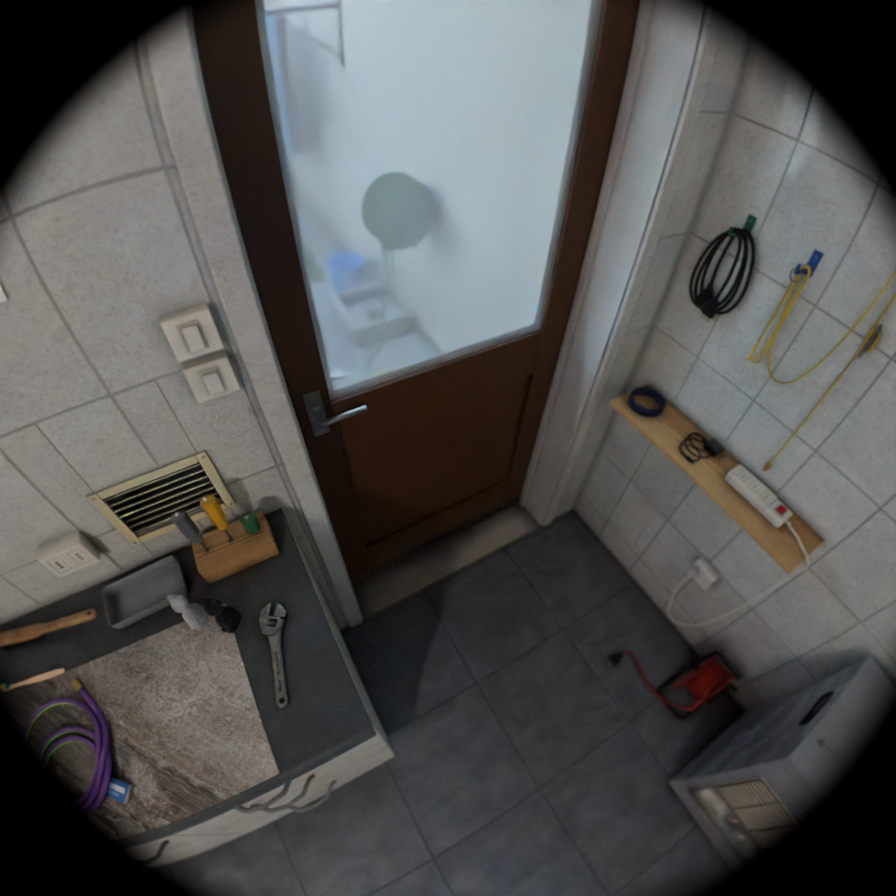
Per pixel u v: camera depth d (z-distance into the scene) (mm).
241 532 959
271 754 737
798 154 821
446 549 2008
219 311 680
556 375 1552
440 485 1723
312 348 1000
